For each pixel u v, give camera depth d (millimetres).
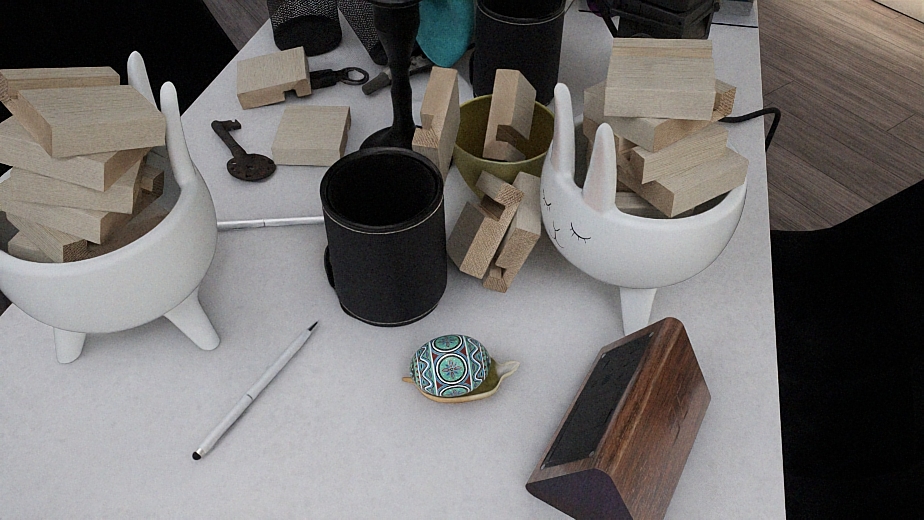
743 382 516
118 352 526
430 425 488
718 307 564
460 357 469
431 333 542
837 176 1829
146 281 440
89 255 444
